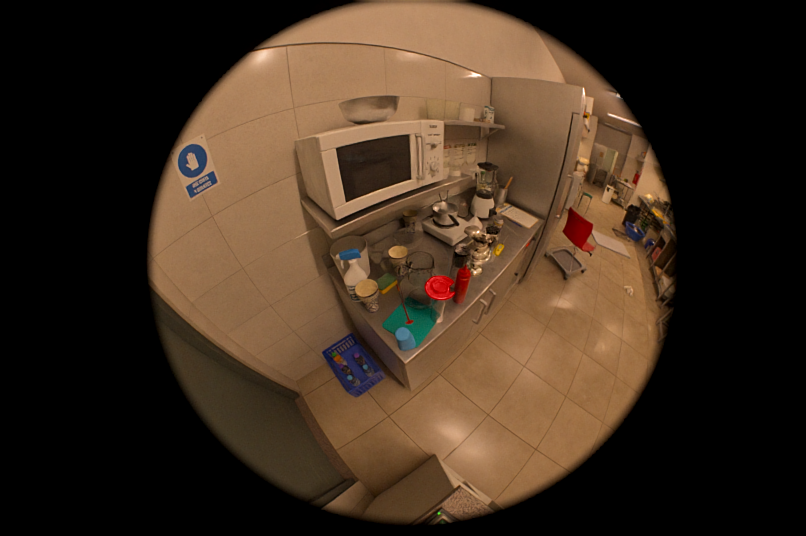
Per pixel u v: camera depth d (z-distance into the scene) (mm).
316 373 1330
